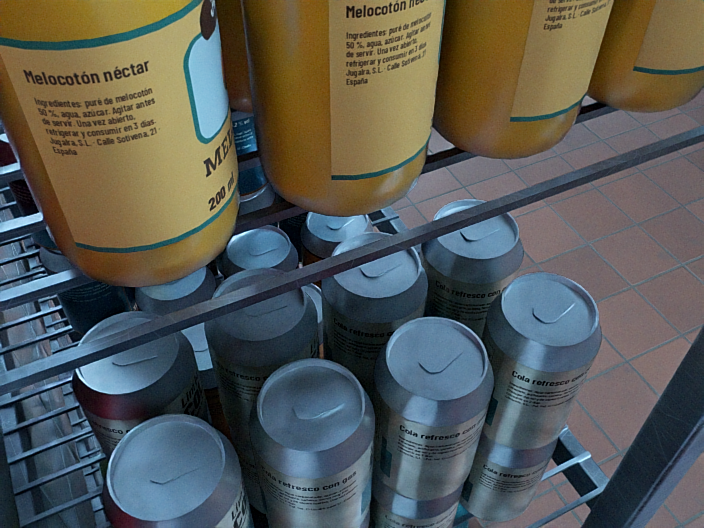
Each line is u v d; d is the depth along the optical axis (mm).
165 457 334
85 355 189
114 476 329
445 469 400
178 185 179
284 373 370
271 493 372
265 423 349
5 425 604
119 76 151
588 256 2142
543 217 2260
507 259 432
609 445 1702
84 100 153
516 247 438
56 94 152
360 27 174
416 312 419
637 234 2211
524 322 395
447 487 419
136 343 195
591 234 2209
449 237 442
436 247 438
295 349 392
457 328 391
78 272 210
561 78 222
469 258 424
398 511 447
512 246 431
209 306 201
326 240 596
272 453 344
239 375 396
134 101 157
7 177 242
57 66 147
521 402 413
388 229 797
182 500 321
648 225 2240
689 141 260
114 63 149
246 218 227
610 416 1757
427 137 220
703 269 2110
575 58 219
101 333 386
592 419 1751
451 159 251
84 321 635
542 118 232
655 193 2348
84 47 144
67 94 152
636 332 1942
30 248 1307
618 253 2152
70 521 822
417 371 371
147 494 323
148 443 341
